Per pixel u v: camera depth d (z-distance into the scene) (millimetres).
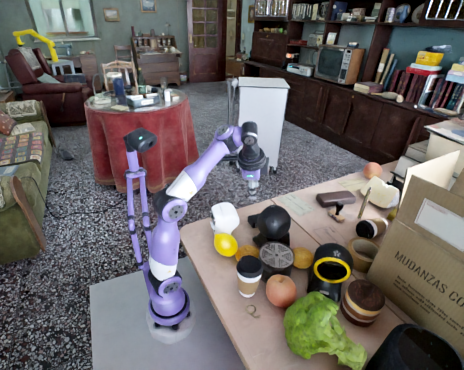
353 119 3058
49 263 1685
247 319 631
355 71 3045
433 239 542
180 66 6495
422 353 418
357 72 3068
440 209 505
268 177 2682
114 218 2090
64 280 1578
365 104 2873
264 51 4472
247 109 2399
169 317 712
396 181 1139
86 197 2323
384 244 653
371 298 596
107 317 809
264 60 4531
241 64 4971
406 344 430
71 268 1658
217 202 2303
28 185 1699
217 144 579
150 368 690
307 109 3690
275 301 626
